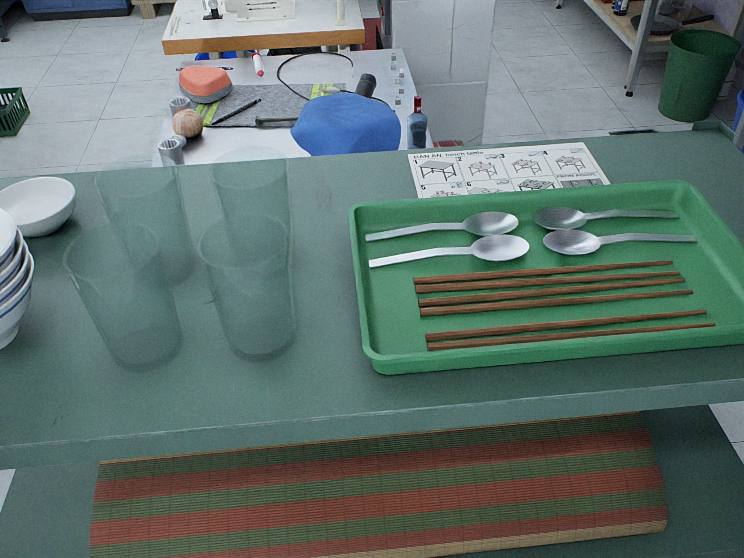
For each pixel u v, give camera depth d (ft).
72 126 9.822
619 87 10.369
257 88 5.288
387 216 2.116
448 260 2.008
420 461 2.299
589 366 1.698
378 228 2.128
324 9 6.261
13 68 11.446
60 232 2.182
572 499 2.248
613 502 2.251
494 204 2.127
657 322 1.792
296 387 1.668
